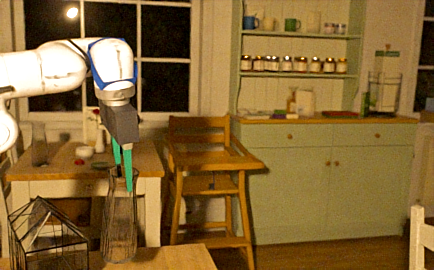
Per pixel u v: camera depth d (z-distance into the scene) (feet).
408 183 11.255
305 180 10.593
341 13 11.194
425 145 12.289
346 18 11.250
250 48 10.822
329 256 10.311
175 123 9.115
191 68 10.983
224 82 10.873
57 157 7.951
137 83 10.843
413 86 12.038
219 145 11.149
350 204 11.007
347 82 11.380
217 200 11.416
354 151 10.723
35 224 3.554
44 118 10.410
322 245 10.872
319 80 11.399
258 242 10.767
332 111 10.940
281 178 10.437
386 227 11.547
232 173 10.711
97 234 10.782
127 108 2.982
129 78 2.934
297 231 10.776
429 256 10.500
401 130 10.914
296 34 10.360
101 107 3.213
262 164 7.731
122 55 2.879
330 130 10.467
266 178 10.348
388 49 11.028
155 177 7.408
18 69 2.594
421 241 4.563
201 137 9.273
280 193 10.505
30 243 3.401
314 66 10.718
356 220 11.136
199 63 10.887
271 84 11.120
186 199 11.217
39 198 3.856
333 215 10.923
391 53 10.870
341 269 9.723
